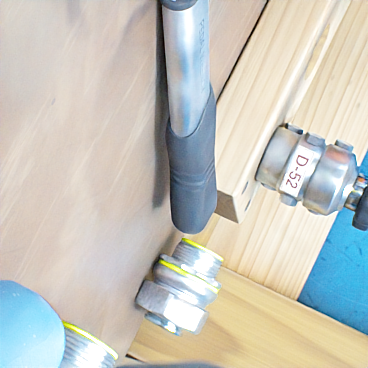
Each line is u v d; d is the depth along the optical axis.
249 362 0.616
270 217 0.762
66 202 0.353
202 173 0.443
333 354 0.611
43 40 0.266
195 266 0.562
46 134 0.301
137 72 0.366
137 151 0.419
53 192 0.334
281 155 0.547
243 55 0.540
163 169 0.485
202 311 0.556
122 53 0.339
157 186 0.490
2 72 0.250
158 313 0.549
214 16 0.445
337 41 0.796
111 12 0.309
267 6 0.547
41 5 0.255
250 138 0.526
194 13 0.351
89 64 0.311
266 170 0.552
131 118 0.387
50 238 0.354
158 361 0.623
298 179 0.543
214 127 0.428
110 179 0.397
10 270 0.327
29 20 0.252
